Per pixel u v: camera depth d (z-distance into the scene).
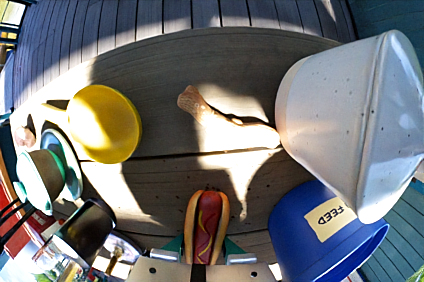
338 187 0.060
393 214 0.480
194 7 0.731
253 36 0.119
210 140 0.144
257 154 0.149
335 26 0.748
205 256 0.148
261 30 0.118
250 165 0.152
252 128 0.124
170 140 0.142
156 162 0.148
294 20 0.755
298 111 0.089
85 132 0.122
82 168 0.149
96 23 0.689
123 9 0.687
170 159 0.148
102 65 0.119
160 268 0.092
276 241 0.131
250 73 0.129
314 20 0.746
